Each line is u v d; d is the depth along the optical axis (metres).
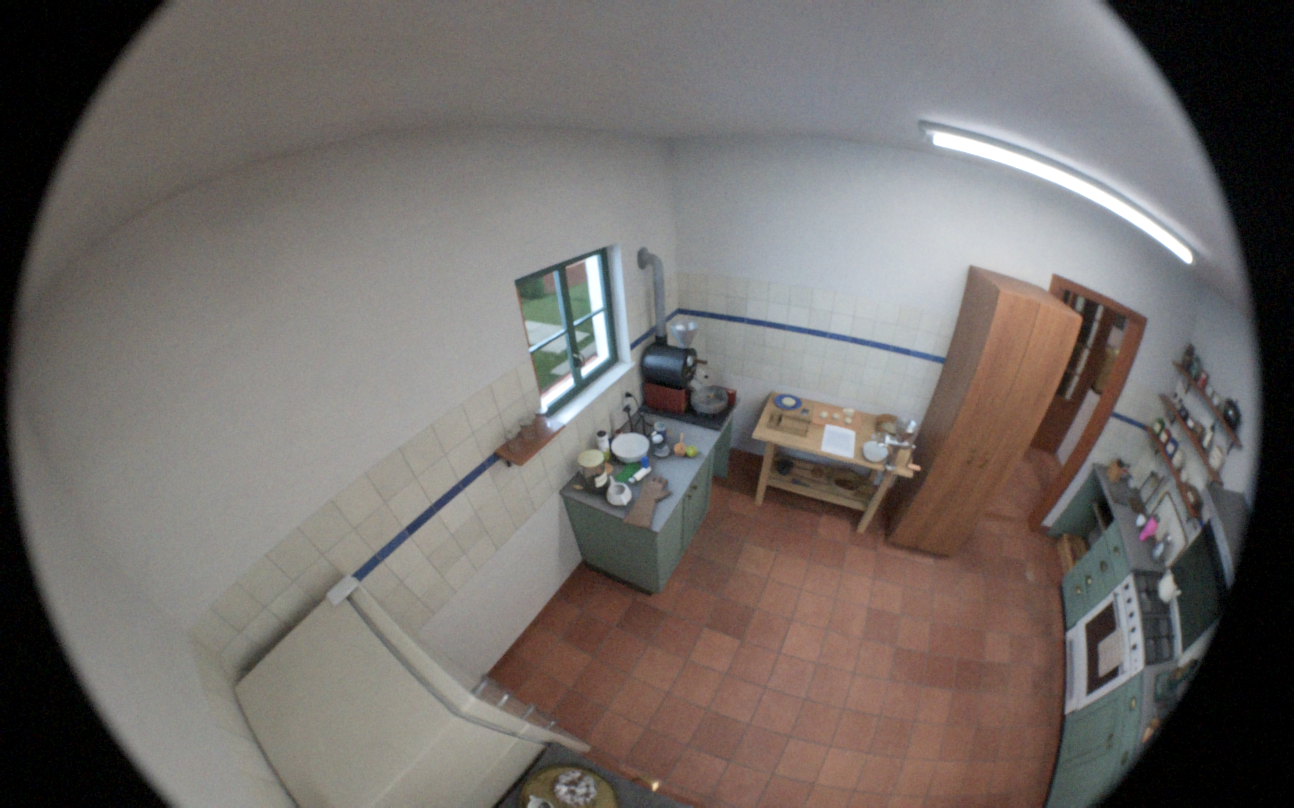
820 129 1.410
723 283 2.589
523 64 0.542
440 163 0.977
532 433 1.631
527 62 0.534
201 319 0.495
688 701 1.668
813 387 2.654
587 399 2.109
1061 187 0.834
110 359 0.256
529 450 1.533
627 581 2.323
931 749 1.020
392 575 1.164
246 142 0.352
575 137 1.454
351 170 0.737
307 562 0.849
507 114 0.969
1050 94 0.206
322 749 0.382
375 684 0.571
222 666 0.454
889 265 1.925
